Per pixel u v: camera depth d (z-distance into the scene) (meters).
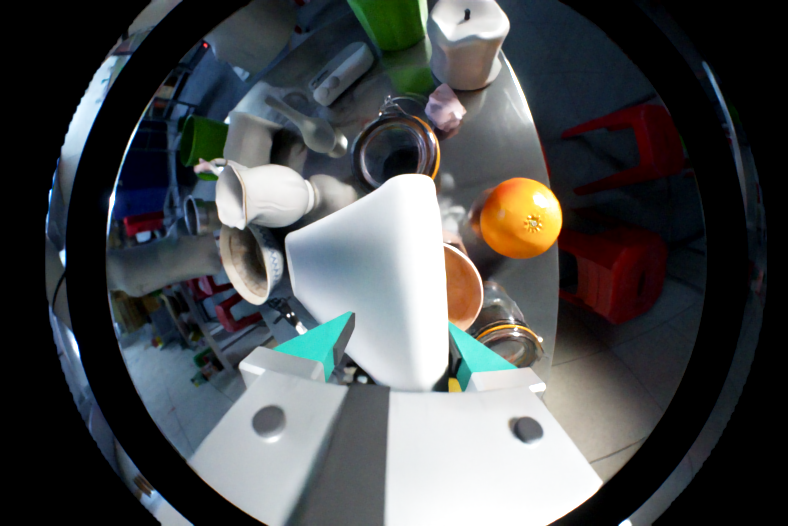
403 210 0.055
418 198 0.054
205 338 0.624
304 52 0.155
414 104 0.159
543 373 0.219
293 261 0.191
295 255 0.170
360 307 0.087
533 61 0.530
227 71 0.860
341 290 0.101
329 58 0.155
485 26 0.071
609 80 0.414
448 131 0.162
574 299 0.496
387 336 0.074
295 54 0.158
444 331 0.065
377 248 0.065
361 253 0.073
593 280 0.390
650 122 0.206
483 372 0.052
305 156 0.205
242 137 0.150
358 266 0.078
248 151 0.165
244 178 0.118
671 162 0.210
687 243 0.419
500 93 0.136
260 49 0.135
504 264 0.189
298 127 0.176
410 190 0.054
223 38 0.082
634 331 0.335
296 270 0.191
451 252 0.158
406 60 0.143
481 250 0.191
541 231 0.110
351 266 0.083
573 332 0.485
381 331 0.076
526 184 0.113
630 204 0.600
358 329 0.091
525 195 0.110
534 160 0.150
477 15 0.069
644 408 0.146
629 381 0.228
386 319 0.072
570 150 0.638
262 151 0.182
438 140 0.167
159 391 0.470
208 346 0.657
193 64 0.813
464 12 0.070
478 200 0.177
